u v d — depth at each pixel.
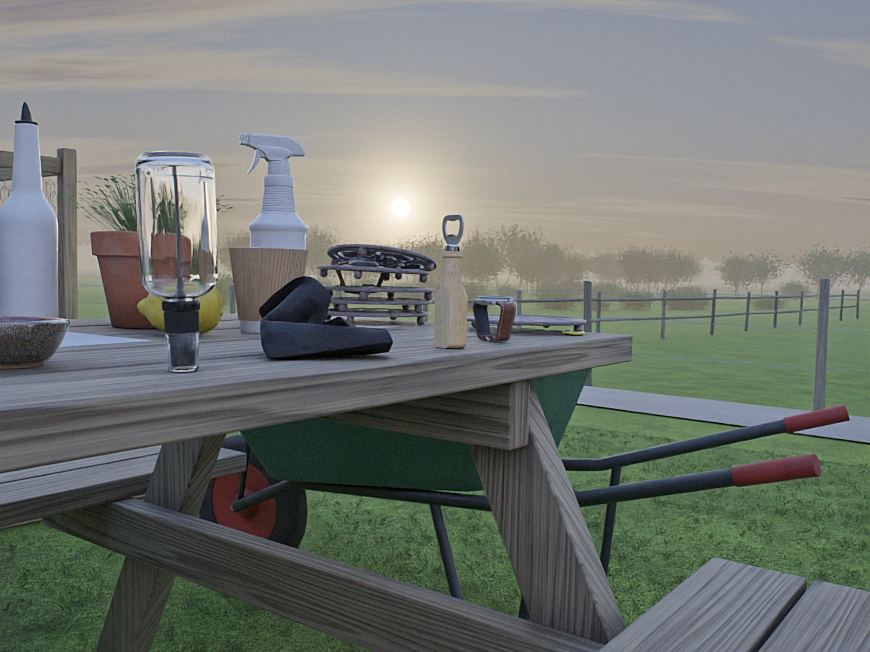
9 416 0.476
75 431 0.509
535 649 0.953
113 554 2.373
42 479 1.464
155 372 0.648
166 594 1.516
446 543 1.706
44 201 1.107
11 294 1.084
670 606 0.959
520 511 1.010
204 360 0.740
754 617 0.933
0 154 3.033
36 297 1.093
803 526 2.794
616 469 1.952
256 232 1.257
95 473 1.515
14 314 1.085
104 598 2.058
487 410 0.979
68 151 3.225
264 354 0.816
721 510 2.965
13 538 2.492
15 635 1.842
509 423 0.962
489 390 0.976
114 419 0.530
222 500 2.296
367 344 0.769
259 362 0.734
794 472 1.261
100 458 1.632
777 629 0.902
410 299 1.363
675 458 3.805
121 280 1.074
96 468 1.552
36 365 0.663
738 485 1.322
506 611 2.033
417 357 0.808
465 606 1.044
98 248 1.074
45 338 0.651
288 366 0.708
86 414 0.514
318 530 2.634
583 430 4.446
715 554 2.489
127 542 1.443
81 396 0.522
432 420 1.029
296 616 1.192
